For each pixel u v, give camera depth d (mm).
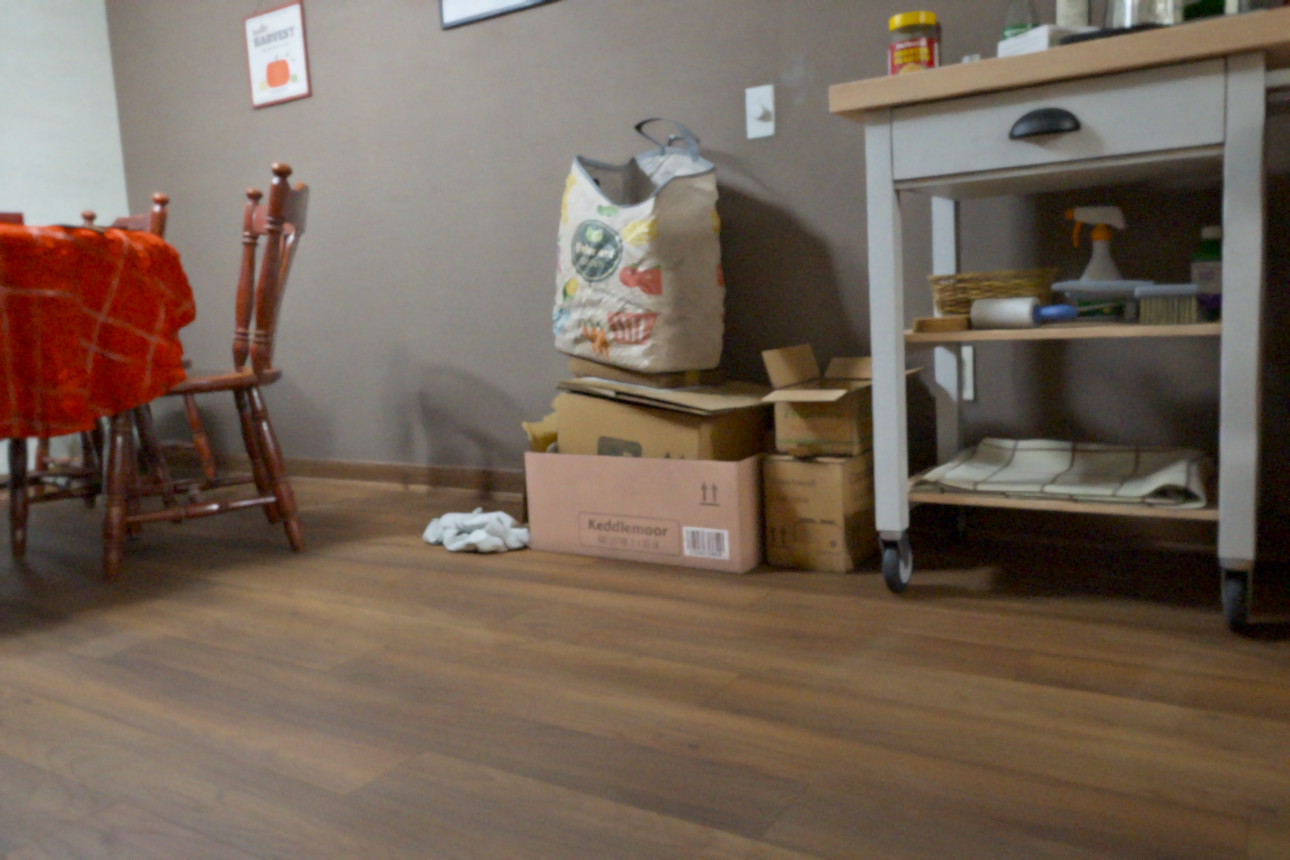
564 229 2287
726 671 1454
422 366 2982
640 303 2094
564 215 2286
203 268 3493
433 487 3003
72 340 1974
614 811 1073
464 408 2913
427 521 2605
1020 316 1626
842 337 2259
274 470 2313
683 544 2013
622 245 2104
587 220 2192
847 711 1293
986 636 1537
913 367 2180
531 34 2610
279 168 2206
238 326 2591
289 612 1867
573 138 2582
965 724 1236
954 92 1556
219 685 1511
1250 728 1183
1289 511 1837
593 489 2119
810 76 2219
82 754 1293
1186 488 1609
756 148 2311
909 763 1144
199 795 1162
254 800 1143
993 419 2103
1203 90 1396
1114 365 1963
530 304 2730
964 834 991
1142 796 1043
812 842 992
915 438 2199
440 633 1697
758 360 2380
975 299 1790
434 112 2825
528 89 2638
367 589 1993
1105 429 1987
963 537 2138
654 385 2148
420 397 3004
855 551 1944
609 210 2143
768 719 1282
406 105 2879
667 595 1841
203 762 1249
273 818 1099
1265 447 1844
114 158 3644
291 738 1306
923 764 1139
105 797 1171
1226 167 1395
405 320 2995
